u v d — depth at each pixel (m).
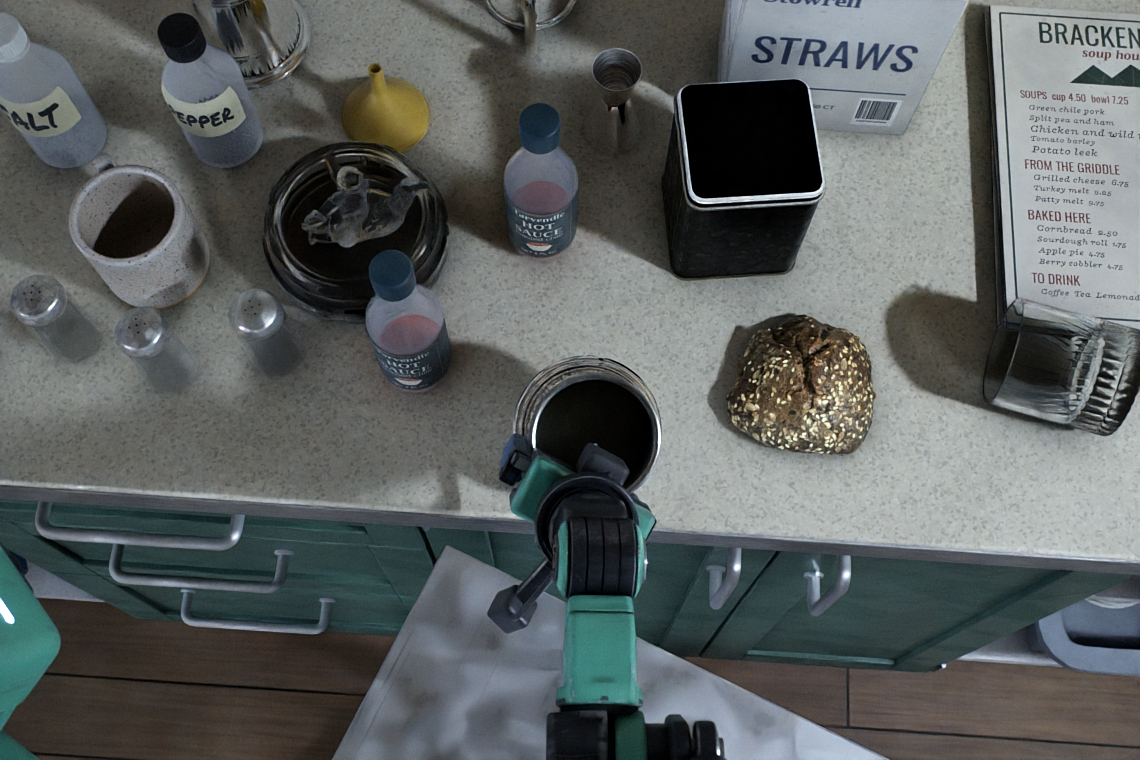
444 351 0.959
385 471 0.979
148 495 0.973
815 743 0.881
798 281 1.041
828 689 1.812
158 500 0.981
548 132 0.884
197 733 1.776
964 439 0.997
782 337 0.998
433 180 1.066
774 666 1.822
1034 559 0.978
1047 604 1.242
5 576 0.503
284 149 1.074
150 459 0.979
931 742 1.790
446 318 1.024
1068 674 1.826
